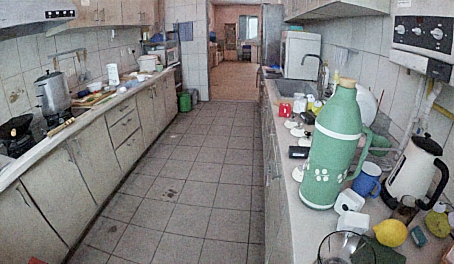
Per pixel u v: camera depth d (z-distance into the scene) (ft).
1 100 2.806
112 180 5.088
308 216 1.624
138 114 6.393
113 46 6.993
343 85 1.271
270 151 4.464
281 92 6.467
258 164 6.679
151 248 3.890
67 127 3.443
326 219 1.567
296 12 5.202
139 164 6.736
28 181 2.444
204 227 4.482
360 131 1.296
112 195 5.317
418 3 1.189
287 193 1.907
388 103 2.661
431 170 1.196
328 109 1.366
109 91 5.461
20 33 2.904
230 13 26.835
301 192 1.785
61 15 2.929
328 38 5.318
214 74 20.218
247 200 5.251
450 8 0.773
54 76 3.395
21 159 2.362
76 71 5.299
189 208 5.021
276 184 3.129
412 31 1.425
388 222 1.175
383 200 1.630
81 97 5.314
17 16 1.908
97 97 5.001
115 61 7.302
